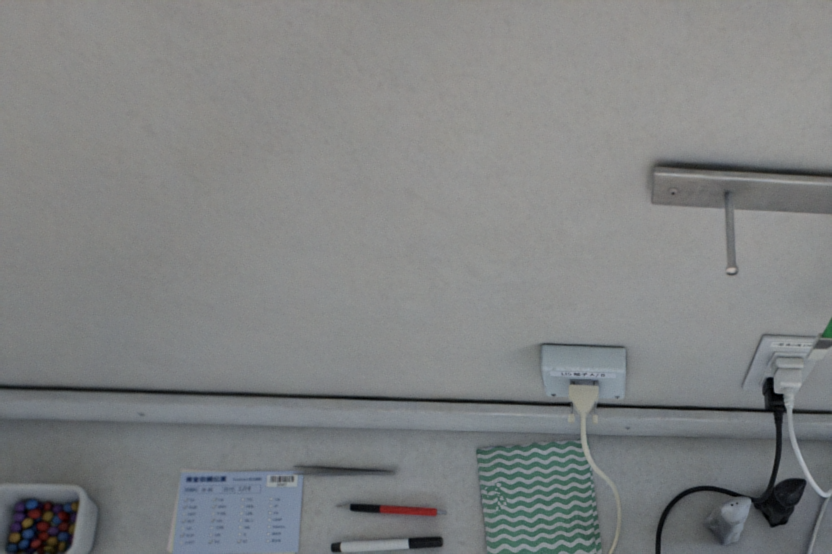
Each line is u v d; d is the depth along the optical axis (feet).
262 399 2.716
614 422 2.871
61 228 1.774
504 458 2.916
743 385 2.653
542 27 1.246
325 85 1.363
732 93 1.385
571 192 1.655
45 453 2.796
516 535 2.853
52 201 1.677
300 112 1.425
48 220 1.744
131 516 2.775
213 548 2.771
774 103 1.409
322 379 2.623
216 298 2.088
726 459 3.039
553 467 2.953
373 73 1.337
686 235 1.812
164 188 1.636
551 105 1.411
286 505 2.830
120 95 1.383
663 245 1.852
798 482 2.659
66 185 1.625
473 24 1.240
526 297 2.090
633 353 2.435
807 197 1.615
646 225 1.772
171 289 2.041
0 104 1.403
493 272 1.966
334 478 2.875
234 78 1.346
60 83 1.355
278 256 1.890
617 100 1.400
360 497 2.869
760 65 1.324
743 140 1.502
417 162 1.560
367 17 1.227
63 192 1.648
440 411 2.769
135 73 1.335
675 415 2.850
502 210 1.715
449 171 1.587
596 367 2.353
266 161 1.555
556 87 1.369
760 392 2.753
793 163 1.568
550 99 1.397
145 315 2.179
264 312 2.165
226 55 1.298
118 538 2.753
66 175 1.594
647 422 2.873
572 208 1.709
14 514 2.684
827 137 1.495
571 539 2.894
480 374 2.588
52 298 2.084
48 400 2.646
